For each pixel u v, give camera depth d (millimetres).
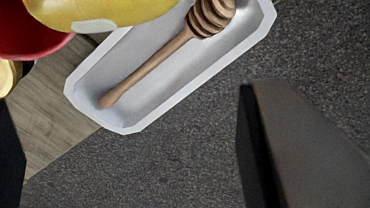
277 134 77
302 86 1208
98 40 415
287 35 1124
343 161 72
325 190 68
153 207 1647
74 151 1536
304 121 79
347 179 70
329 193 68
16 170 90
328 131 77
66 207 1743
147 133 1421
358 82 1171
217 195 1542
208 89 1271
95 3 155
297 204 66
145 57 415
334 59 1142
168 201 1610
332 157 73
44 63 444
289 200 67
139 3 155
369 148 1297
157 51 394
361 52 1117
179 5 377
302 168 71
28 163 544
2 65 359
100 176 1593
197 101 1305
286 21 1102
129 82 418
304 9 1075
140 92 442
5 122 85
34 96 474
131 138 1448
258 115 82
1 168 82
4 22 326
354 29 1084
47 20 165
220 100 1287
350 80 1171
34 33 319
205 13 345
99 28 165
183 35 371
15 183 89
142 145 1458
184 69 413
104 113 455
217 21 347
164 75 424
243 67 1205
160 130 1403
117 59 423
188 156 1451
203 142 1401
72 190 1671
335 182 69
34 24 325
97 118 453
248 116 82
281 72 1193
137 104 452
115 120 457
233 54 378
